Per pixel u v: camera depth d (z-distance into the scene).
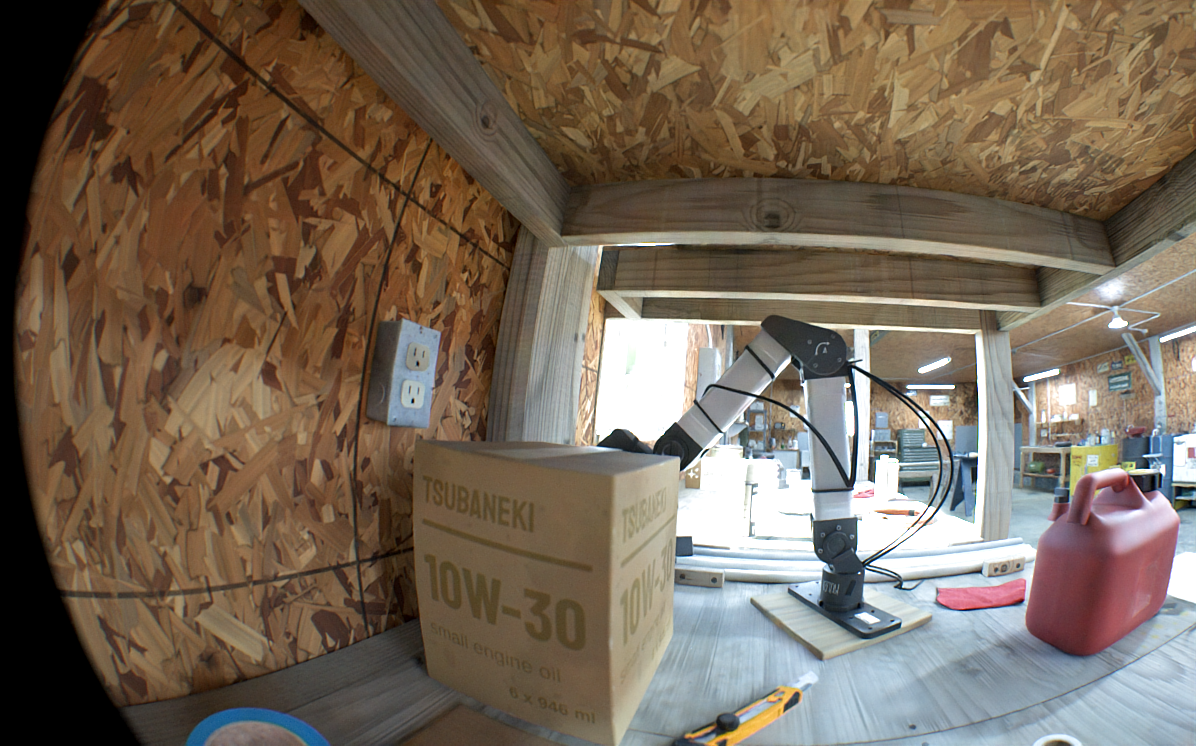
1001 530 0.763
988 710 0.213
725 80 0.360
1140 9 0.132
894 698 0.272
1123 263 0.428
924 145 0.419
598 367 0.961
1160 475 0.300
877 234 0.494
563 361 0.660
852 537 0.481
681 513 1.200
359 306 0.301
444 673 0.227
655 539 0.354
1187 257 1.753
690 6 0.270
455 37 0.261
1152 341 3.829
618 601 0.249
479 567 0.248
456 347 0.463
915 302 0.726
